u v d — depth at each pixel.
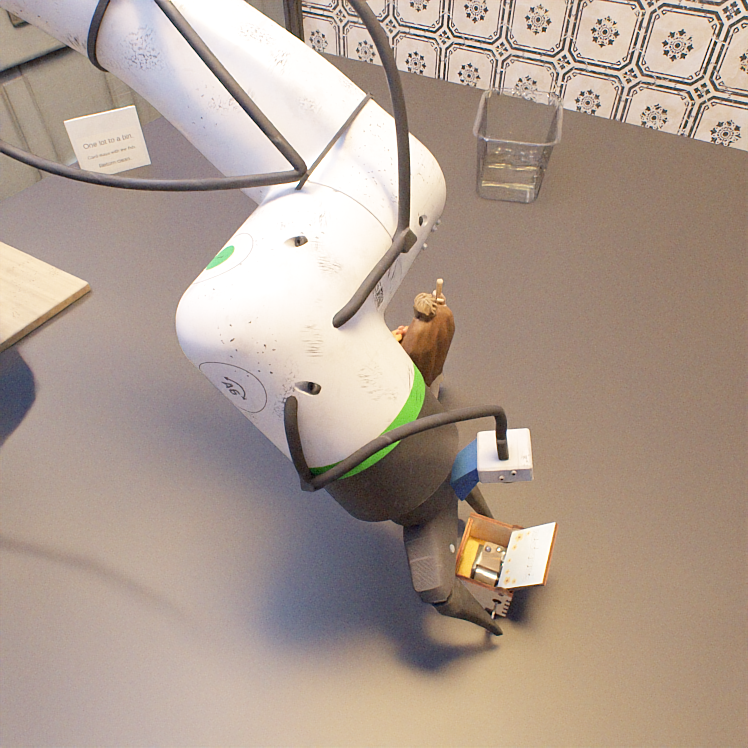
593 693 0.488
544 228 0.926
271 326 0.326
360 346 0.356
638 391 0.704
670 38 1.044
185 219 0.943
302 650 0.510
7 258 0.853
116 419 0.677
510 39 1.178
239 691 0.489
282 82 0.382
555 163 1.059
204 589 0.546
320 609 0.534
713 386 0.710
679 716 0.477
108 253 0.884
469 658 0.506
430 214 0.426
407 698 0.486
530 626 0.524
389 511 0.409
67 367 0.730
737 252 0.885
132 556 0.567
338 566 0.561
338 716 0.477
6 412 0.684
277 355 0.332
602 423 0.673
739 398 0.697
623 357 0.741
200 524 0.589
